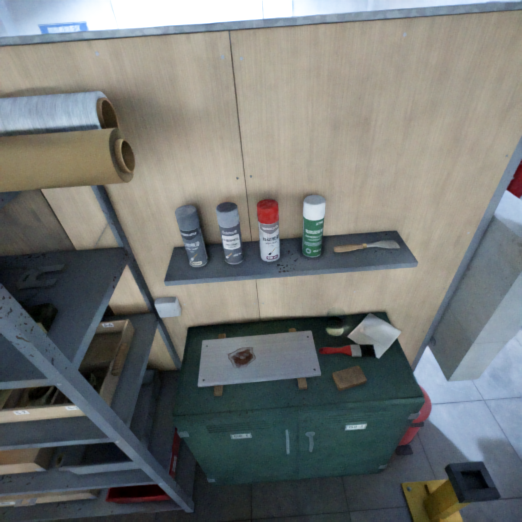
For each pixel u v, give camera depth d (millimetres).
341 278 1233
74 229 1015
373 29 708
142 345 1170
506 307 1108
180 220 875
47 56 707
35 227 1002
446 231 1105
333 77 767
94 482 1229
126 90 761
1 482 1247
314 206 872
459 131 872
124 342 1127
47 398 1000
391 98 806
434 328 1518
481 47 742
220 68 741
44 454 1265
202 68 739
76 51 704
